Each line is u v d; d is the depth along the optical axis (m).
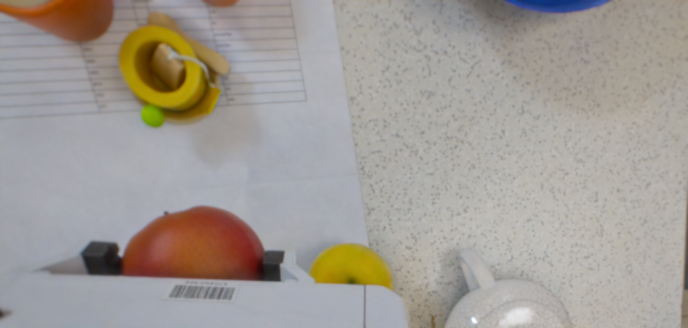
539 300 0.370
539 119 0.408
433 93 0.381
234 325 0.155
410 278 0.416
